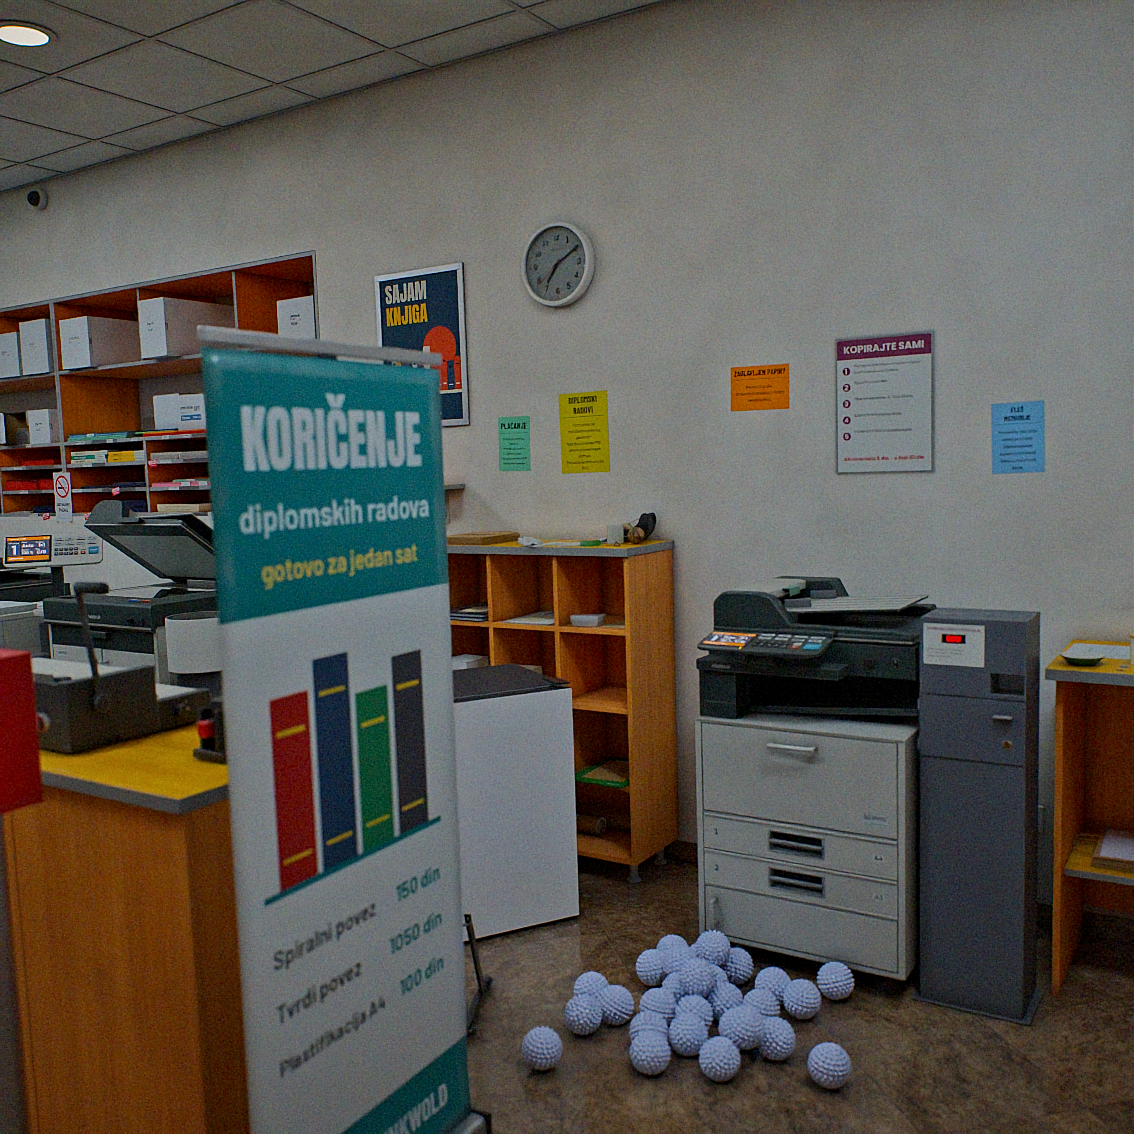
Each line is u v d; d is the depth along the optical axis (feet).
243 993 5.799
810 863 9.816
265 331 16.940
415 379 6.925
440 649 7.219
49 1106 7.445
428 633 7.104
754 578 12.309
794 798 9.838
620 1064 8.727
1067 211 10.233
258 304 16.809
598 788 13.645
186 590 16.015
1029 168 10.370
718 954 9.755
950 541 11.113
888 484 11.393
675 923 11.358
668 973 9.767
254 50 13.184
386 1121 6.872
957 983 9.416
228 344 5.579
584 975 9.637
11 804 5.932
